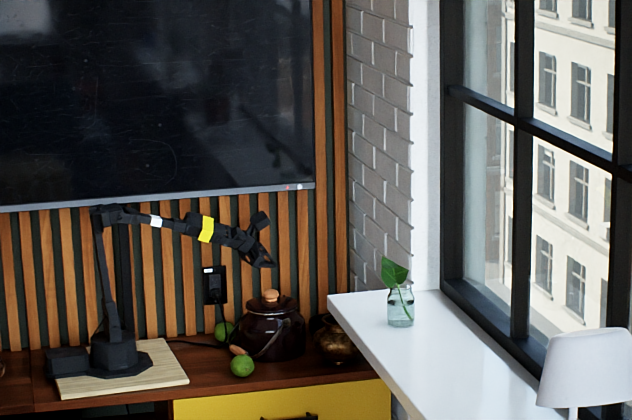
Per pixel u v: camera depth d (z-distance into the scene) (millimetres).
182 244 3812
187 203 3786
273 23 3644
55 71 3533
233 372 3539
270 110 3701
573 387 2022
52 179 3600
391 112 3526
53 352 3560
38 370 3617
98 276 3803
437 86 3360
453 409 2704
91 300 3786
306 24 3667
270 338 3635
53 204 3616
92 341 3564
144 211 3762
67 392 3419
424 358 2996
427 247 3458
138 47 3571
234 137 3695
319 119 3821
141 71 3589
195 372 3592
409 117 3370
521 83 2862
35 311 3754
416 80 3343
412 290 3477
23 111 3537
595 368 2018
